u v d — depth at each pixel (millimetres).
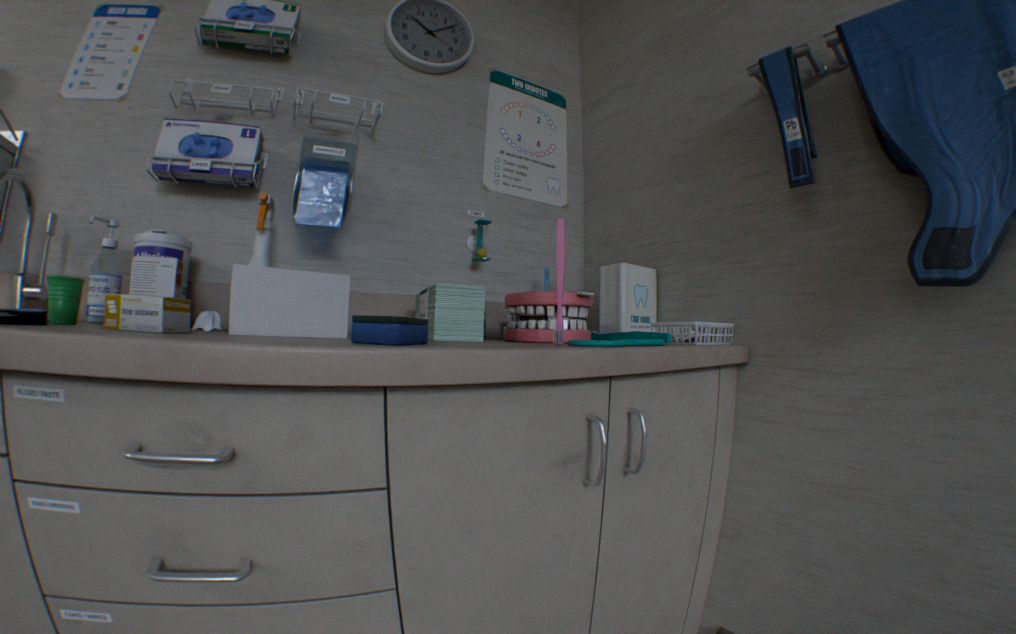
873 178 509
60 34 388
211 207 683
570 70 1257
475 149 1049
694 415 674
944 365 399
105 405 227
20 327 179
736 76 752
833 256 591
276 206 768
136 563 221
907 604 360
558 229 586
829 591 499
